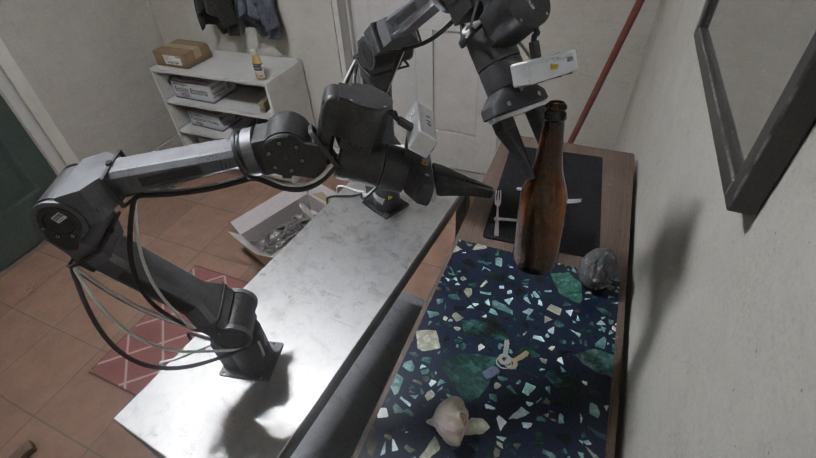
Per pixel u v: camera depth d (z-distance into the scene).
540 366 0.735
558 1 1.693
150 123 2.709
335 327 0.827
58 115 2.209
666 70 1.078
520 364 0.740
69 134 2.280
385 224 1.036
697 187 0.600
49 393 1.638
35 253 2.240
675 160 0.765
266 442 0.675
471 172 2.533
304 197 2.295
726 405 0.367
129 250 0.538
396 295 0.915
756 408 0.320
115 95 2.461
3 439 1.513
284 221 2.263
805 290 0.296
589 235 0.958
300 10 2.161
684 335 0.511
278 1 2.176
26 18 1.982
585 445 0.637
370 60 0.757
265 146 0.470
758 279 0.367
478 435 0.658
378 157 0.502
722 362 0.395
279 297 0.890
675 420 0.472
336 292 0.891
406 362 0.756
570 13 1.704
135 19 2.463
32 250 2.257
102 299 1.977
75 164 0.527
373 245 0.986
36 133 2.135
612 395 0.691
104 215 0.493
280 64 2.294
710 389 0.406
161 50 2.349
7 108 2.011
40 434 1.520
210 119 2.563
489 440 0.651
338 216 1.069
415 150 0.471
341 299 0.876
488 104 0.518
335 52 2.239
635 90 1.674
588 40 1.741
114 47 2.391
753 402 0.327
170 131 2.858
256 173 0.495
